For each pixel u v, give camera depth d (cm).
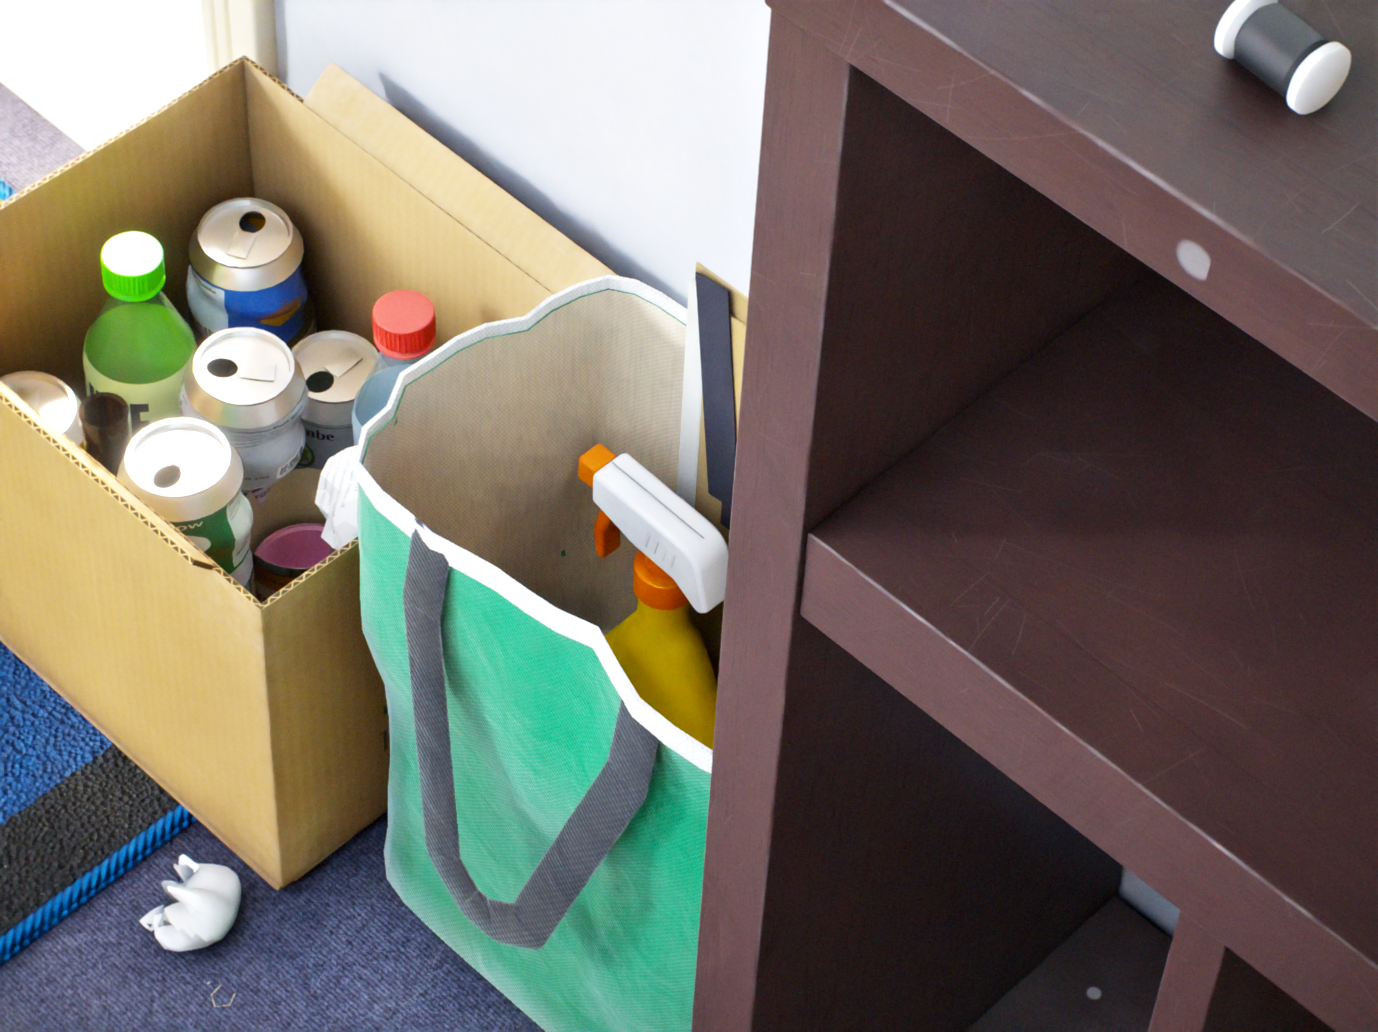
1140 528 134.3
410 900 195.2
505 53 189.1
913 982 173.3
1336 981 124.3
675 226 186.3
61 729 202.2
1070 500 135.1
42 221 196.1
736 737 145.9
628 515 180.0
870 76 114.0
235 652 181.0
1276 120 108.3
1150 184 106.8
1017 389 138.7
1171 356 140.1
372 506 171.0
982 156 126.3
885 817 157.3
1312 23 111.2
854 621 134.6
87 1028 190.2
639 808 167.4
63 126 234.1
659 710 187.7
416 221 196.8
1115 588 132.4
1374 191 106.5
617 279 179.5
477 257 194.1
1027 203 131.3
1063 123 108.2
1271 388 139.2
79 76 236.7
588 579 196.4
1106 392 138.8
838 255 122.4
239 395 192.5
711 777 149.4
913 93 112.8
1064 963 186.7
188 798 197.4
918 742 155.0
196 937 191.4
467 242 194.0
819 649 141.0
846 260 123.1
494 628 168.1
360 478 170.0
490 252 192.8
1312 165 107.1
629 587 197.9
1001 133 110.6
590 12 181.1
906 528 133.9
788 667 139.8
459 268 196.2
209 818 196.8
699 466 180.7
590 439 187.7
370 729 191.7
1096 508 134.9
